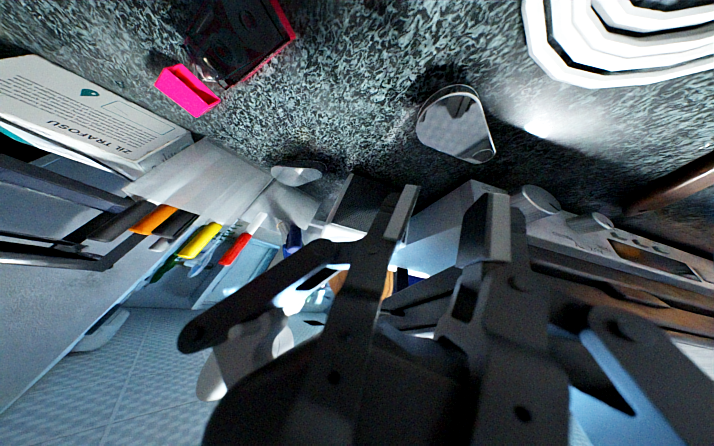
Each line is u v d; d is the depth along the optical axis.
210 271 3.975
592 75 0.068
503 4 0.060
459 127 0.091
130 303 3.055
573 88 0.078
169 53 0.096
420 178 0.155
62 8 0.085
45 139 0.112
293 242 0.175
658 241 0.178
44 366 0.970
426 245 0.180
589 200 0.141
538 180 0.132
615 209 0.146
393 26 0.070
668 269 0.141
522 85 0.080
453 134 0.095
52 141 0.113
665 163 0.102
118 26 0.088
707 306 0.121
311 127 0.125
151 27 0.086
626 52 0.061
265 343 0.051
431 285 0.165
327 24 0.073
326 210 0.265
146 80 0.114
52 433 0.960
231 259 0.161
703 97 0.073
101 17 0.086
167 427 1.116
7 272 0.935
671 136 0.088
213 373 0.190
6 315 0.917
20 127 0.105
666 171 0.106
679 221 0.145
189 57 0.096
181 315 3.165
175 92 0.106
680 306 0.121
